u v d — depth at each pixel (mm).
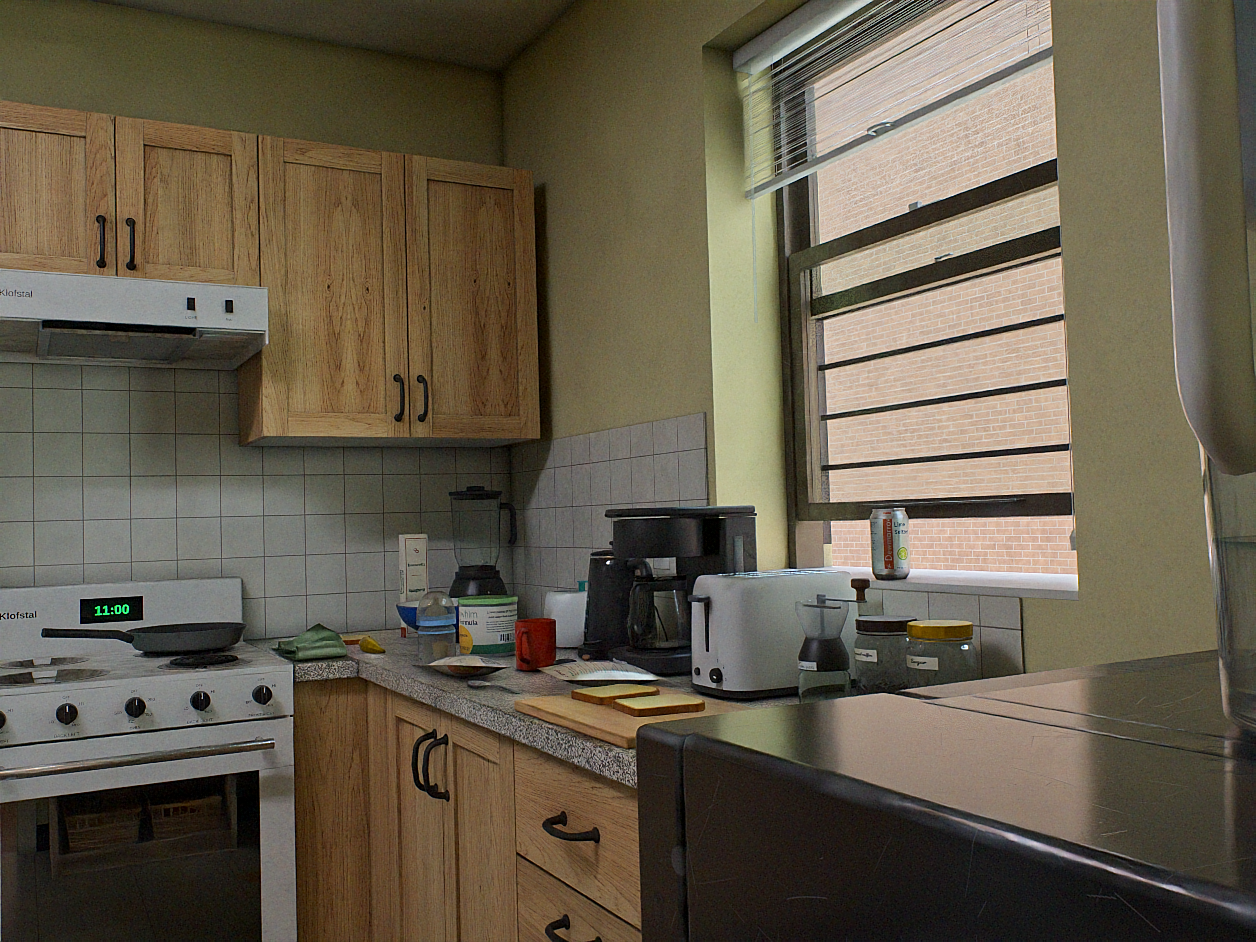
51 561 2724
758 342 2415
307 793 2390
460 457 3237
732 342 2383
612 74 2741
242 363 2834
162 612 2765
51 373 2745
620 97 2705
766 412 2416
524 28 3067
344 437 2771
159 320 2436
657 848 361
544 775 1634
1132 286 1468
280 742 2312
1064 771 281
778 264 2449
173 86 2919
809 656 1570
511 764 1743
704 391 2383
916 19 2131
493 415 2949
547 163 3079
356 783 2440
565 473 2979
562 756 1521
